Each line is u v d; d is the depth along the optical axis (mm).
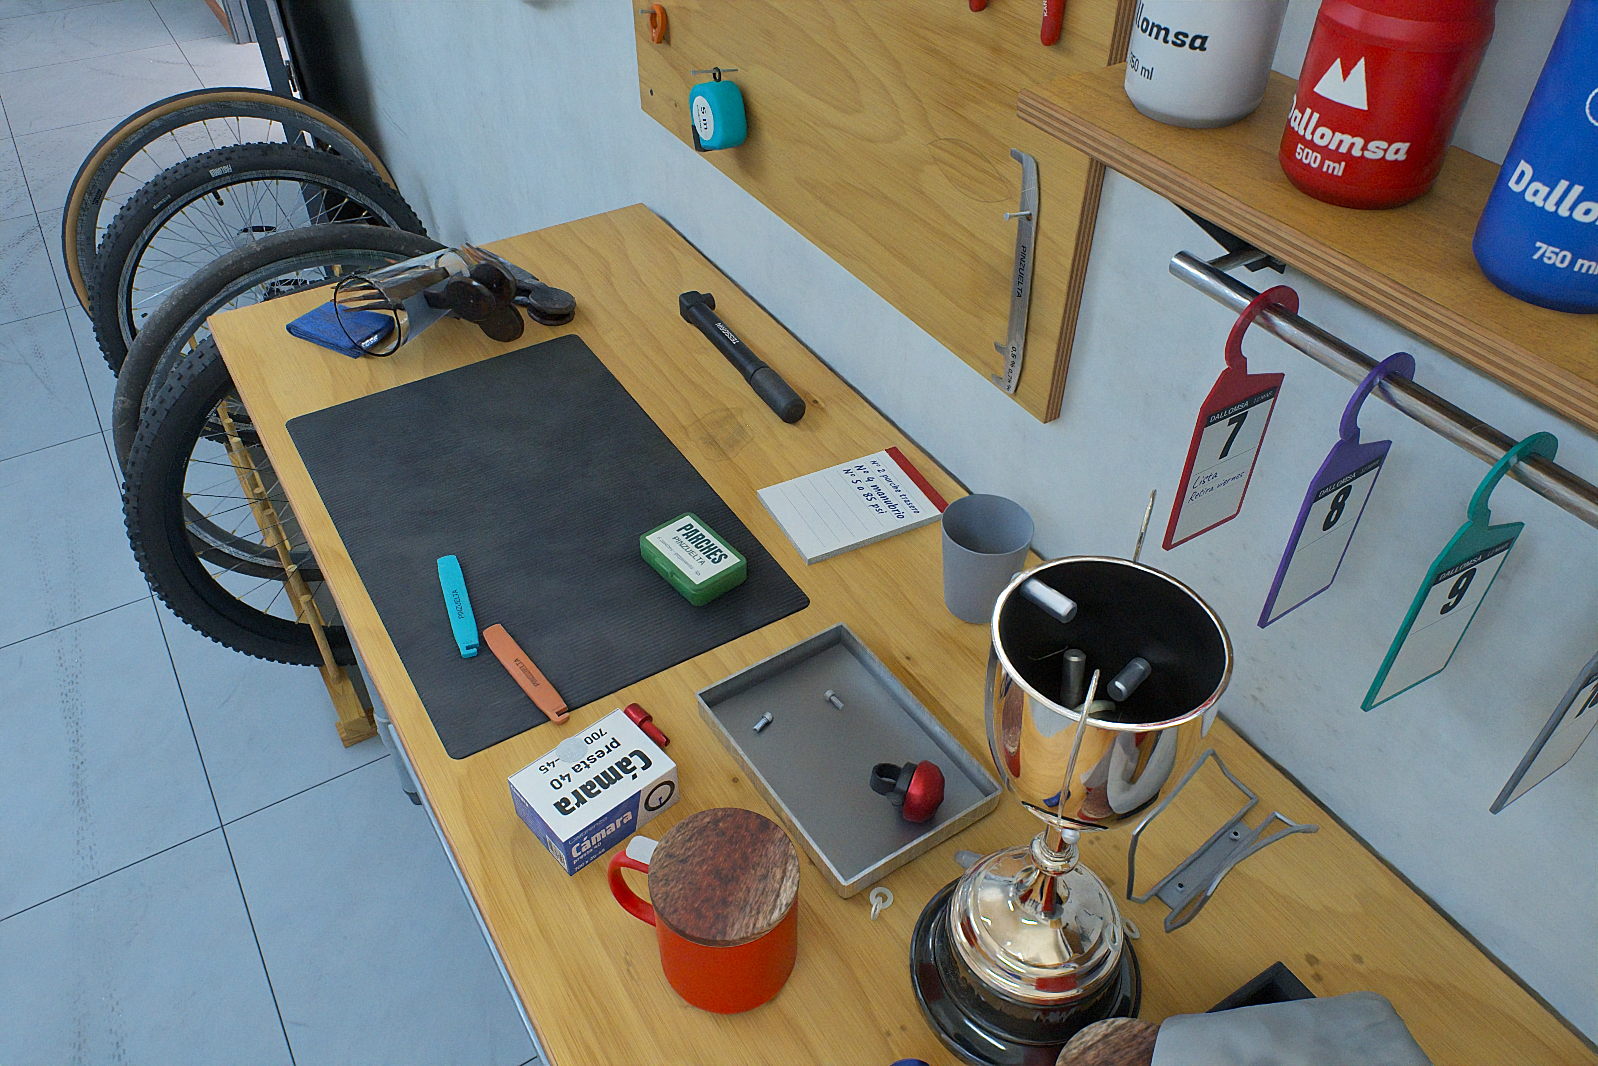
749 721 918
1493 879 778
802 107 1143
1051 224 896
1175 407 877
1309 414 773
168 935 1760
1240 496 789
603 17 1513
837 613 1009
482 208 2332
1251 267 748
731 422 1209
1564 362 474
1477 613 717
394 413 1211
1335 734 854
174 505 1720
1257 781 882
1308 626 840
